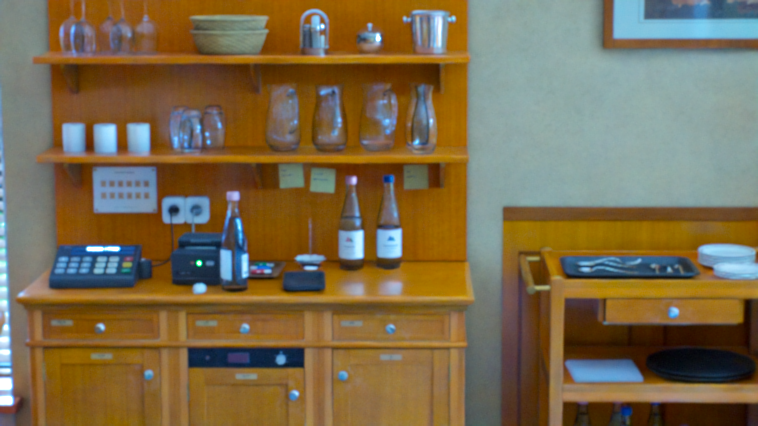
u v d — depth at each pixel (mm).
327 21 4998
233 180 5187
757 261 5083
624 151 5150
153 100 5152
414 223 5193
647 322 4727
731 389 4751
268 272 4984
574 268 4966
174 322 4770
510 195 5184
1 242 5427
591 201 5180
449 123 5136
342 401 4792
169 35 5116
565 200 5182
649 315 4723
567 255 5146
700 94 5113
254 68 4955
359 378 4783
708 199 5168
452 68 5107
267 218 5204
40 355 4797
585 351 5196
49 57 4908
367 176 5172
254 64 4955
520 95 5130
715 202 5168
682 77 5106
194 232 5219
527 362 5270
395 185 5174
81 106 5162
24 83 5170
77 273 4843
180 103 5151
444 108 5129
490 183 5180
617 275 4795
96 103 5159
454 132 5141
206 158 4945
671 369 4944
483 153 5164
